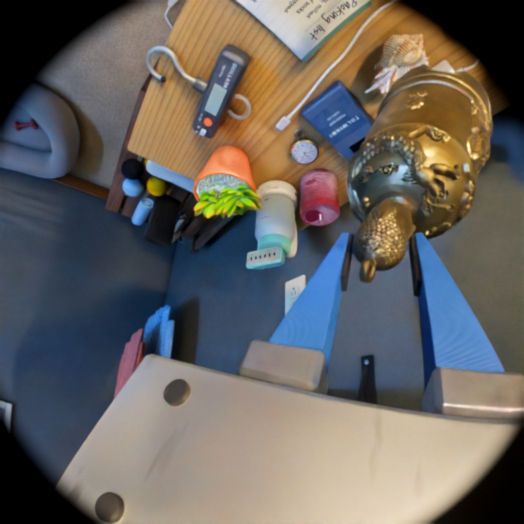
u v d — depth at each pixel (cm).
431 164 9.8
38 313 123.2
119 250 159.2
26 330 117.5
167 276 173.0
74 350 128.6
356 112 34.6
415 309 38.8
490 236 32.4
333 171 47.3
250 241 90.9
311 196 44.8
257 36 28.0
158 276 169.3
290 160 45.5
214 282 107.1
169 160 46.6
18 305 118.3
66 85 99.6
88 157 140.1
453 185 10.1
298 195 53.7
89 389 127.1
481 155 10.7
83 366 128.9
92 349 134.1
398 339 39.7
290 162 45.9
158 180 83.5
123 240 162.5
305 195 45.9
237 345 78.3
